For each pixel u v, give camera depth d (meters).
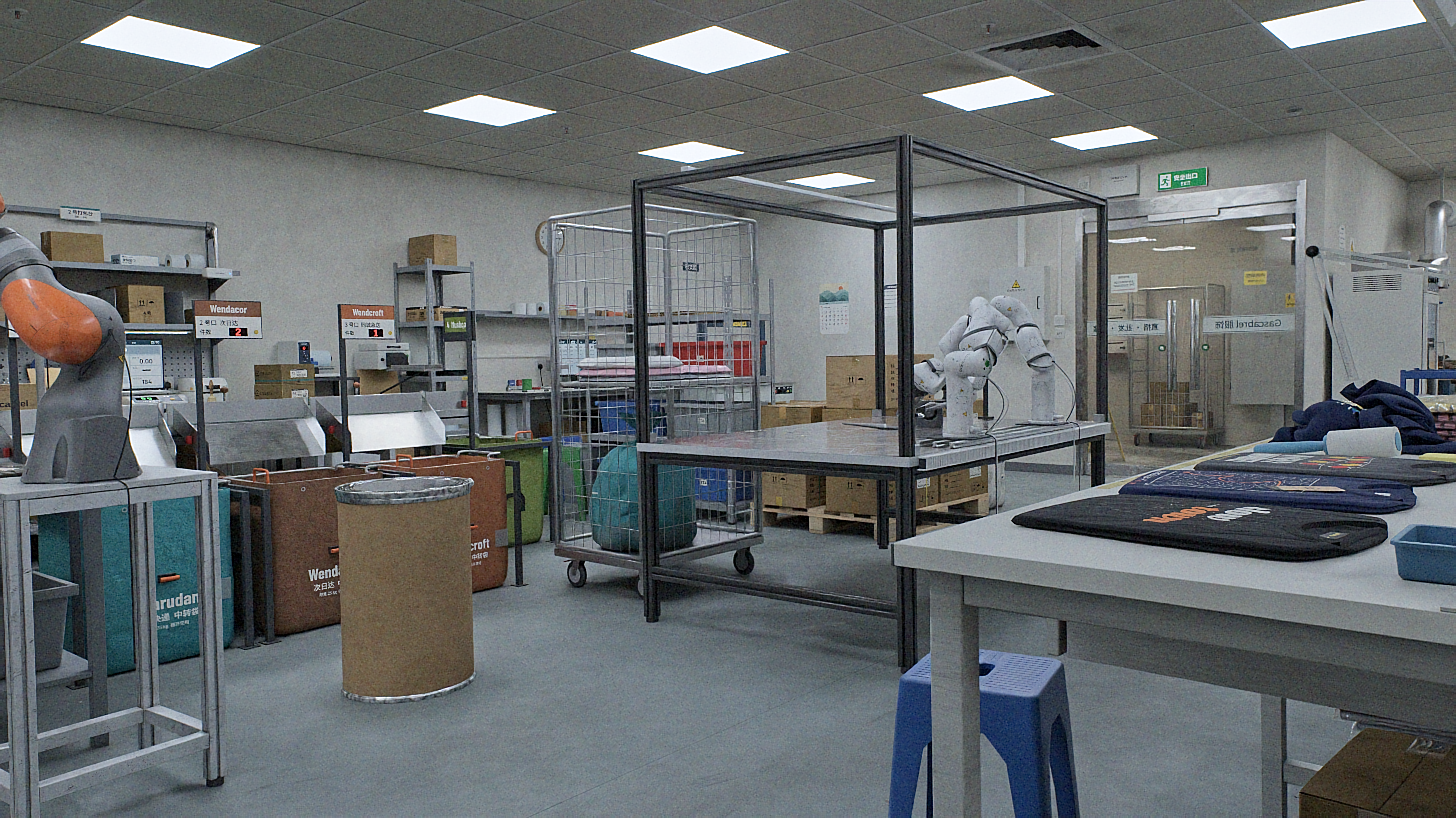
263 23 4.665
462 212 8.272
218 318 4.269
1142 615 0.988
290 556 4.014
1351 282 7.370
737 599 4.461
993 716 1.813
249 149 7.000
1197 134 7.454
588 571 5.104
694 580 3.959
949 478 6.261
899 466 3.357
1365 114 6.956
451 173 8.190
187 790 2.603
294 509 4.023
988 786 2.519
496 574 4.748
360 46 5.008
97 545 2.896
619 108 6.296
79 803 2.551
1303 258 7.504
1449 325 9.804
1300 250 7.514
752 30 4.840
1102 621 1.013
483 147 7.395
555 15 4.586
